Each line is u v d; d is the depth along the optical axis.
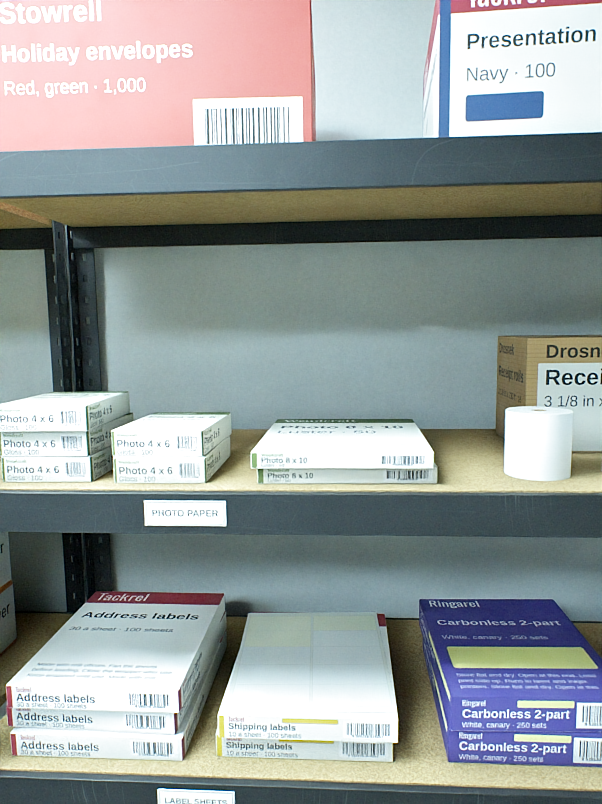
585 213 1.061
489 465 0.836
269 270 1.156
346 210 1.004
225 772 0.784
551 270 1.123
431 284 1.140
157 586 1.246
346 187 0.670
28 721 0.824
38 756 0.817
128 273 1.174
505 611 1.012
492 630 0.950
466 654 0.882
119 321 1.186
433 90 0.806
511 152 0.654
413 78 1.099
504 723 0.783
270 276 1.157
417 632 1.133
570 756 0.784
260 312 1.166
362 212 1.024
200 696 0.899
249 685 0.858
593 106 0.725
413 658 1.045
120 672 0.836
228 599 1.240
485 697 0.780
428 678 0.986
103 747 0.809
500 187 0.850
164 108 0.756
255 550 1.224
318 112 1.116
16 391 1.216
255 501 0.719
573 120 0.729
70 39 0.750
